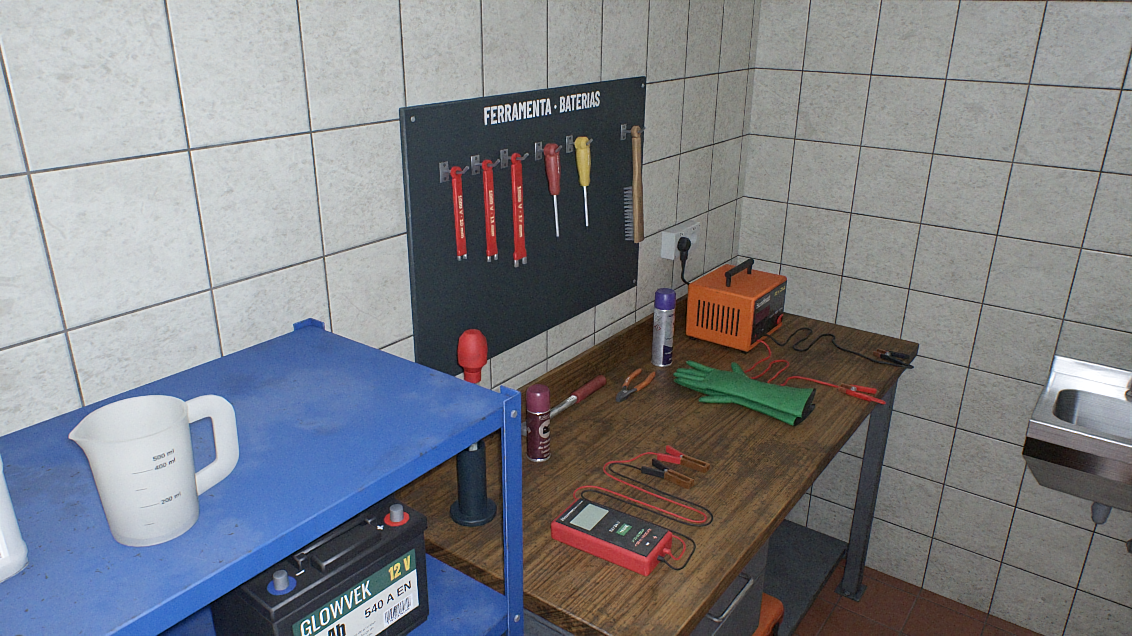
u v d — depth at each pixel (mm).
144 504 763
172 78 1058
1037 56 2046
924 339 2421
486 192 1534
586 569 1396
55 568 751
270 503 850
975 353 2346
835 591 2637
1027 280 2209
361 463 924
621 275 2086
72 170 986
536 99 1648
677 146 2200
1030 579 2443
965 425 2424
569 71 1738
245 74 1139
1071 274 2142
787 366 2167
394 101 1368
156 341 1122
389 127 1372
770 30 2424
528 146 1661
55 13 933
